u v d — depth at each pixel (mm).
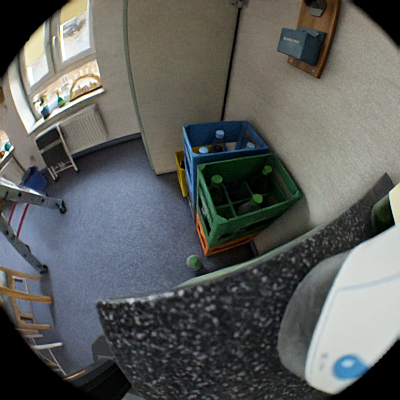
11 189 305
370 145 183
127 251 847
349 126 225
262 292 58
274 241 676
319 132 324
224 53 535
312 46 169
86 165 1191
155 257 855
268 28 279
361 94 153
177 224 989
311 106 316
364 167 214
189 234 961
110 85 848
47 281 533
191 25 364
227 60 575
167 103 714
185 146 610
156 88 614
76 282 638
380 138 150
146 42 381
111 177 1140
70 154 1065
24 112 431
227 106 821
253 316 51
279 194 539
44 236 730
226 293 57
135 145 1368
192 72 598
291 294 56
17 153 600
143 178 1162
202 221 629
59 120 779
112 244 853
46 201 692
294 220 516
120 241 874
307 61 211
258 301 55
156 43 403
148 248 879
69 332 360
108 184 1100
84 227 874
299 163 437
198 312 51
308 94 306
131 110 1147
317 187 383
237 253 917
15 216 673
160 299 53
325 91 248
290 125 425
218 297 56
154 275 793
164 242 914
